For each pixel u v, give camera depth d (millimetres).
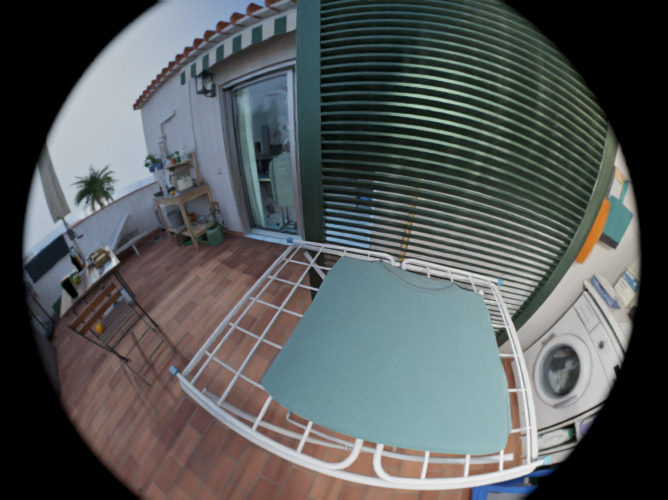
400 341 255
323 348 243
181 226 2374
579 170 159
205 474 391
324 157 460
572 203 211
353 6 165
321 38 246
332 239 2388
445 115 285
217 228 2267
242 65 1078
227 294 1567
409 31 182
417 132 336
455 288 369
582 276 395
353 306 312
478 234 404
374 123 352
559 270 313
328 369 217
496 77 172
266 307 1468
